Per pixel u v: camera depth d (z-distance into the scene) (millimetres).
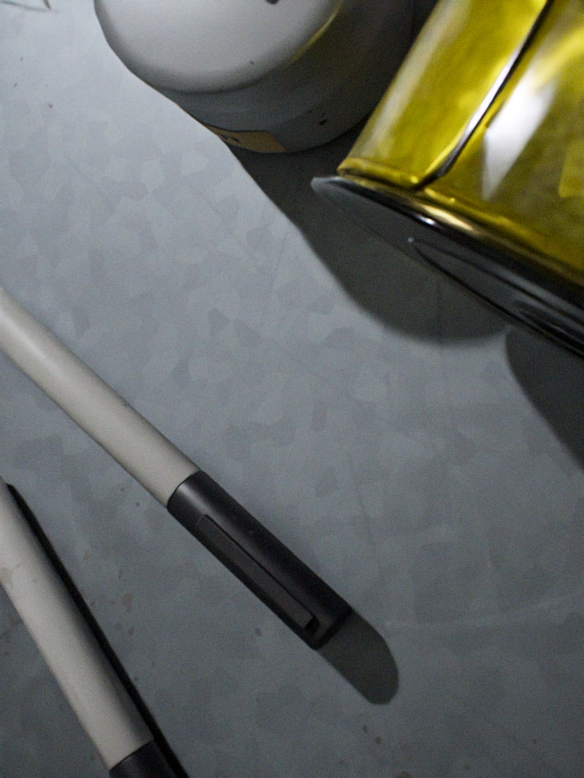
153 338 236
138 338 237
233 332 227
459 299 206
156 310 236
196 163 234
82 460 241
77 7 252
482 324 204
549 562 195
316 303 219
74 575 240
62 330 247
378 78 205
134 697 231
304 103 197
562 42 108
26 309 244
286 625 217
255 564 204
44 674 241
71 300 246
